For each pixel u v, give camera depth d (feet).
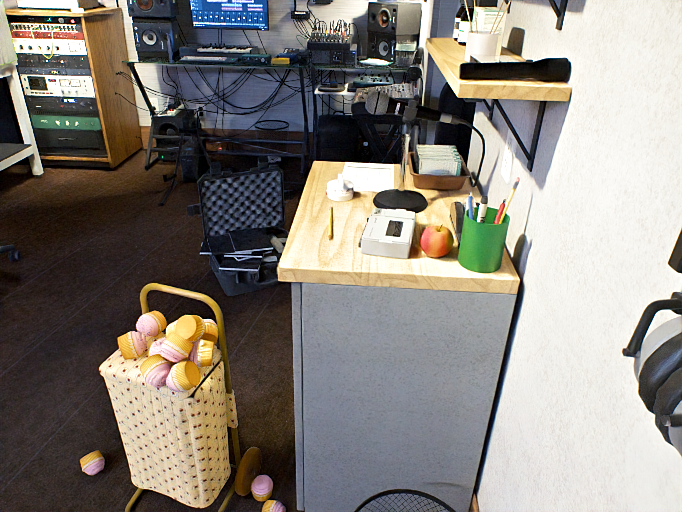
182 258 8.572
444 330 3.302
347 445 3.865
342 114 12.885
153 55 11.495
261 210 8.318
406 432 3.756
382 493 3.681
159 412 3.811
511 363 3.346
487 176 4.279
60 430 5.360
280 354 6.479
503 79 2.695
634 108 1.953
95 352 6.451
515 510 3.112
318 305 3.283
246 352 6.501
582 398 2.272
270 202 8.403
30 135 11.279
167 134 12.465
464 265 3.183
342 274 3.161
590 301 2.242
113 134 11.982
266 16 11.632
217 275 7.931
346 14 11.800
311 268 3.164
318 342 3.424
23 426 5.398
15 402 5.691
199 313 7.217
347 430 3.791
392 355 3.429
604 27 2.244
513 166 3.532
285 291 7.748
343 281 3.184
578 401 2.311
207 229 8.054
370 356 3.447
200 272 8.188
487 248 3.058
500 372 3.591
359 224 3.723
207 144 13.483
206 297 3.913
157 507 4.616
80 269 8.205
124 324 6.965
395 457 3.888
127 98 12.580
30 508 4.586
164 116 12.223
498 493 3.488
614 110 2.112
